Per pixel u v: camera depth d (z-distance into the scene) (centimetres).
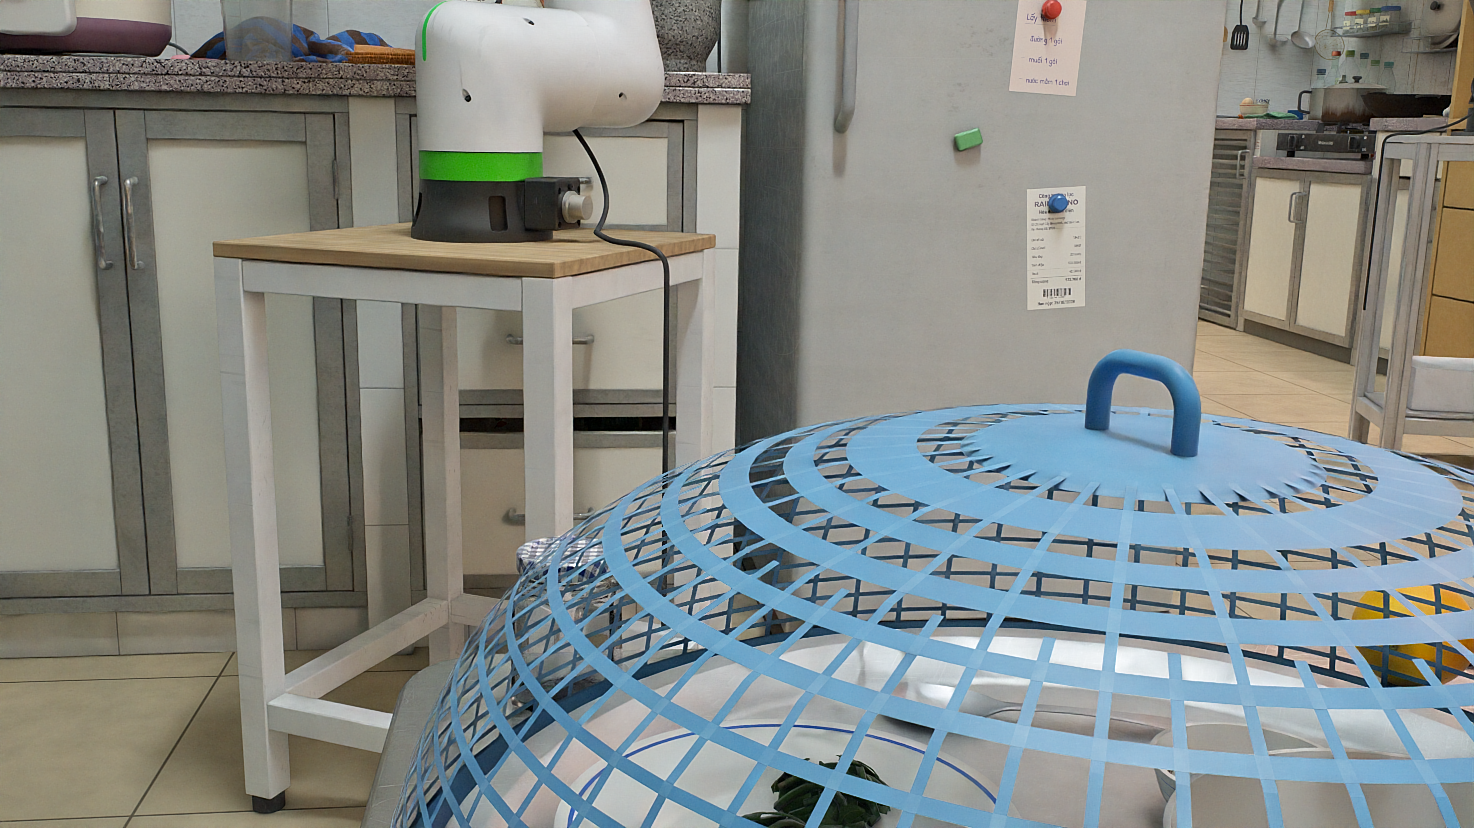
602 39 153.6
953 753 68.2
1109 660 35.4
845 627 38.3
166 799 157.2
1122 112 184.1
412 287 133.9
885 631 37.8
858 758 63.6
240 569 148.4
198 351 189.2
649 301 194.7
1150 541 40.6
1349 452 51.7
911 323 186.6
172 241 185.7
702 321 163.4
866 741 64.6
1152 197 187.5
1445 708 70.7
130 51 193.5
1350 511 43.5
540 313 129.2
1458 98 376.3
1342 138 488.7
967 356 188.5
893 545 193.1
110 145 181.4
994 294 187.2
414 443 194.7
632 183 190.9
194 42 230.2
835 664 37.1
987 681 77.0
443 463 180.6
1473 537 64.7
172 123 181.7
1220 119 563.8
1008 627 81.3
